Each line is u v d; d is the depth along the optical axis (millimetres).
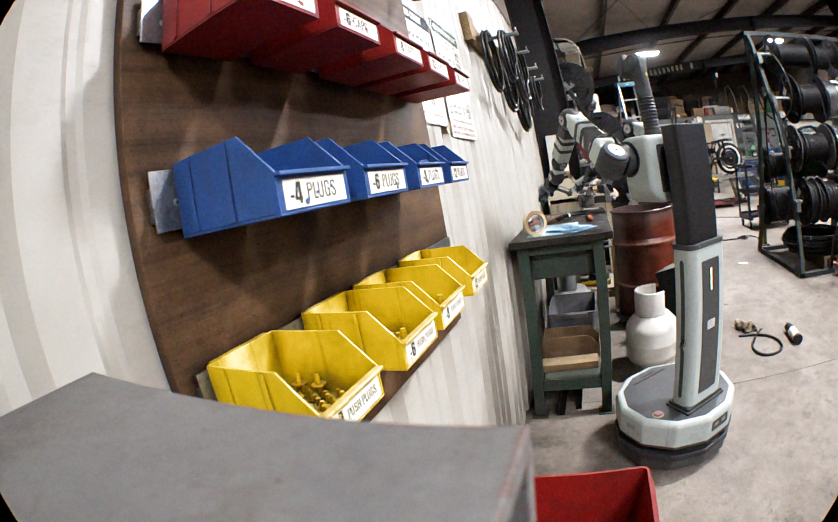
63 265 276
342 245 672
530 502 143
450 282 720
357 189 465
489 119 1928
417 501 116
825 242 2472
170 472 139
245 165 334
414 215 942
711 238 1206
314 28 441
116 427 181
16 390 220
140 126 343
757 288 2693
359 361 444
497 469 125
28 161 238
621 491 1065
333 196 400
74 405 212
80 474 129
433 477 127
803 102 2318
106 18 301
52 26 237
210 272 424
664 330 1950
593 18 6397
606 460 1496
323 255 623
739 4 5361
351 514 113
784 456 1028
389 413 831
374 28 514
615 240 2730
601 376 1825
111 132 329
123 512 108
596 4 5694
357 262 708
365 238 740
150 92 352
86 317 294
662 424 1264
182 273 388
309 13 380
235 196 344
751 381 1612
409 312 605
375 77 691
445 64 789
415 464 136
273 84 542
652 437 1292
